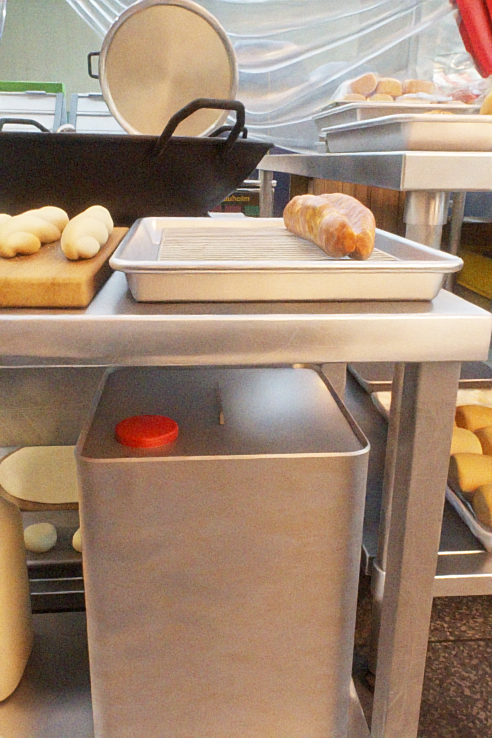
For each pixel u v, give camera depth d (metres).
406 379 0.452
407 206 0.693
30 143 0.748
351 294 0.428
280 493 0.505
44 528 1.011
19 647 0.719
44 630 0.809
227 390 0.642
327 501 0.511
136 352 0.394
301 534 0.518
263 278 0.415
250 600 0.533
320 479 0.505
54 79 7.119
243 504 0.505
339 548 0.526
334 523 0.518
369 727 0.829
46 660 0.761
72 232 0.439
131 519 0.500
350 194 2.519
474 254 2.595
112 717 0.557
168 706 0.559
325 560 0.528
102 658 0.539
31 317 0.383
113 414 0.577
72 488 1.144
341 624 0.550
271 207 2.289
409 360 0.412
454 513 0.966
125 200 0.836
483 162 0.645
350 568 0.535
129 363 0.396
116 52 2.596
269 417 0.576
